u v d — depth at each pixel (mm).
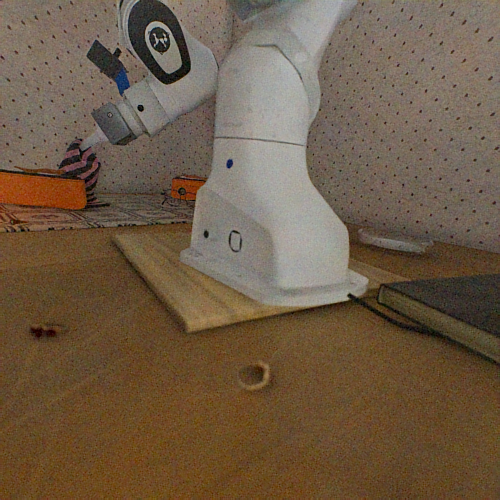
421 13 720
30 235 456
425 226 738
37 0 810
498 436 180
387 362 228
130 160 1013
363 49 805
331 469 144
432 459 158
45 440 148
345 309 309
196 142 1150
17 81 806
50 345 212
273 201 316
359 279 344
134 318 255
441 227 716
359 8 808
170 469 137
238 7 370
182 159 1130
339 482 139
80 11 856
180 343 226
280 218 303
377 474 145
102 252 411
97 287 306
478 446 171
